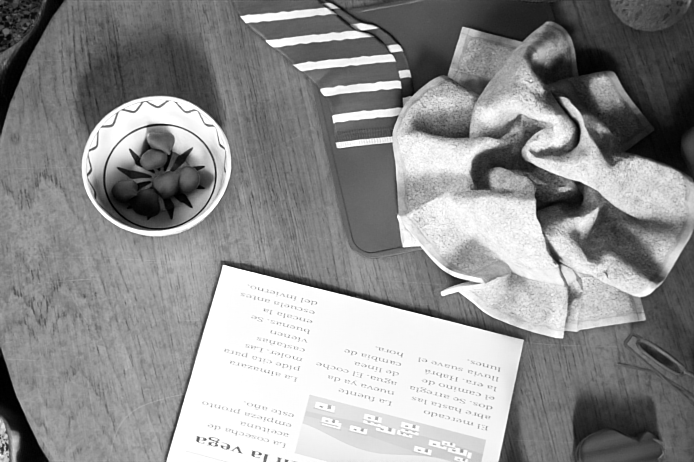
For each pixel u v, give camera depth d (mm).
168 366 1188
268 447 1159
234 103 1269
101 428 1171
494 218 1158
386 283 1210
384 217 1229
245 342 1189
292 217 1232
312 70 1273
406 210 1207
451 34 1288
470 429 1161
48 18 1345
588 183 1182
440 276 1212
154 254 1222
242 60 1284
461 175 1201
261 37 1292
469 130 1244
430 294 1206
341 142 1250
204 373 1181
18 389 1184
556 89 1232
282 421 1166
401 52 1280
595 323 1191
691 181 1198
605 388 1177
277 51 1286
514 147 1214
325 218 1231
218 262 1219
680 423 1166
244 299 1202
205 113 1210
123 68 1283
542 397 1175
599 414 1169
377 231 1225
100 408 1177
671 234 1193
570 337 1192
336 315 1196
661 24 1246
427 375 1177
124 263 1220
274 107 1268
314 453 1157
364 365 1181
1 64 1318
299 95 1271
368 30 1288
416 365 1180
